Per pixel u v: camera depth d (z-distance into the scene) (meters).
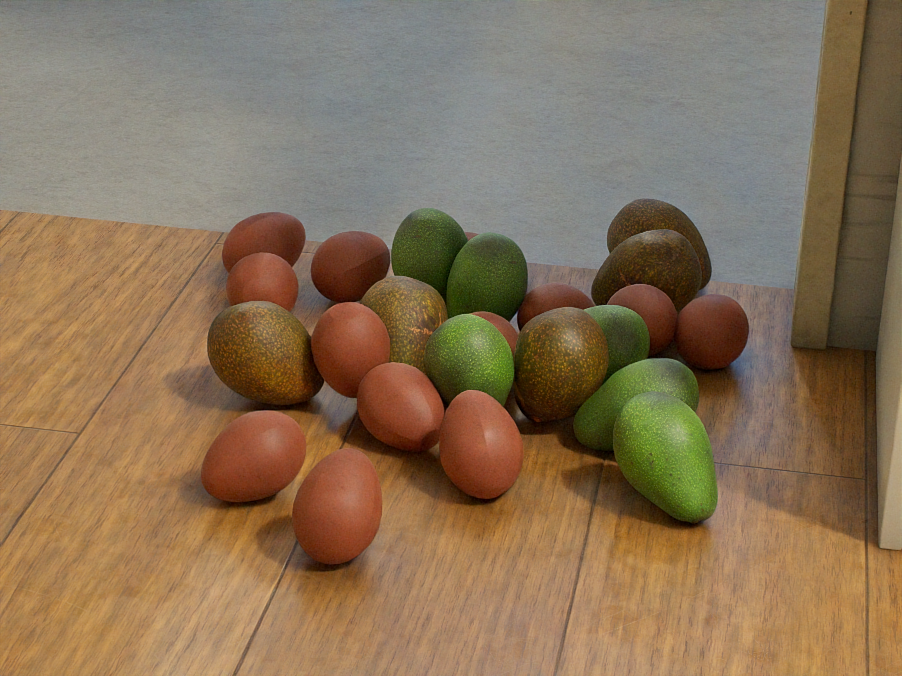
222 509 1.629
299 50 2.654
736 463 1.731
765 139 2.434
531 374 1.726
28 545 1.570
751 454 1.747
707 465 1.628
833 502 1.680
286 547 1.583
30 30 2.680
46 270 2.018
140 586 1.526
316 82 2.546
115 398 1.787
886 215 1.889
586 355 1.719
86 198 2.184
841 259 1.910
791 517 1.656
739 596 1.549
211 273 2.028
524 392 1.742
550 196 2.245
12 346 1.868
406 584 1.544
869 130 1.864
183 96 2.480
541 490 1.677
